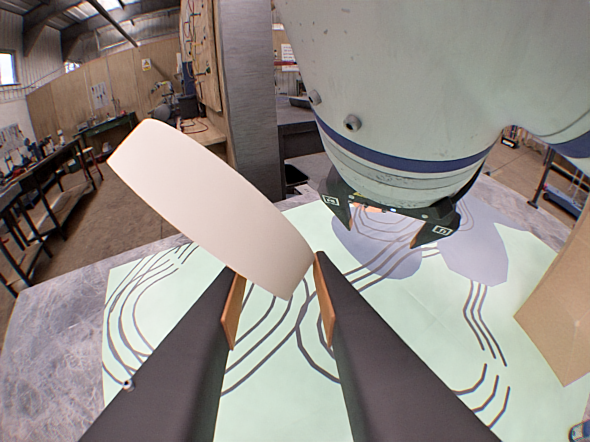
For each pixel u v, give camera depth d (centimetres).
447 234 19.6
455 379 22.1
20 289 101.1
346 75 5.3
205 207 5.1
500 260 39.6
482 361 22.9
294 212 59.4
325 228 53.4
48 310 29.4
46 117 287.1
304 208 60.8
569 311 14.9
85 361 23.3
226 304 6.2
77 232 176.9
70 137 354.0
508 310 28.8
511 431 11.3
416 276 39.6
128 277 40.8
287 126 82.3
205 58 70.5
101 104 363.9
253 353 29.4
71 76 281.2
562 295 17.0
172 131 5.3
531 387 15.2
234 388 24.7
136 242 163.6
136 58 353.4
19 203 101.1
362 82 5.1
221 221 5.3
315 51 5.2
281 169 94.8
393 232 51.1
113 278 40.1
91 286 37.5
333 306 6.1
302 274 8.1
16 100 187.4
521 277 34.2
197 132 90.1
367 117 6.3
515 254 40.3
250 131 68.8
